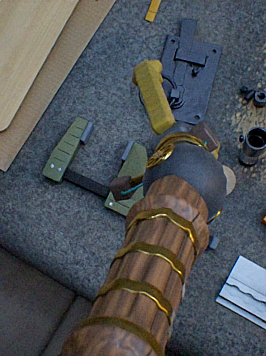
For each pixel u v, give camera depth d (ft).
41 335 6.786
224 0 4.663
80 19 4.640
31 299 6.864
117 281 2.224
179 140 3.080
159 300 2.195
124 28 4.635
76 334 2.046
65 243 4.330
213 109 4.499
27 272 6.923
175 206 2.539
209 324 4.202
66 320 6.812
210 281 4.260
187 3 4.664
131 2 4.675
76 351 2.019
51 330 6.795
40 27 4.591
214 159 2.816
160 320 2.158
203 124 3.195
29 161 4.451
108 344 1.993
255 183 4.386
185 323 4.211
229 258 4.288
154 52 4.593
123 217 4.358
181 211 2.536
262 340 4.177
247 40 4.597
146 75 3.653
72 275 4.322
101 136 4.476
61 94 4.544
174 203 2.543
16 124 4.493
